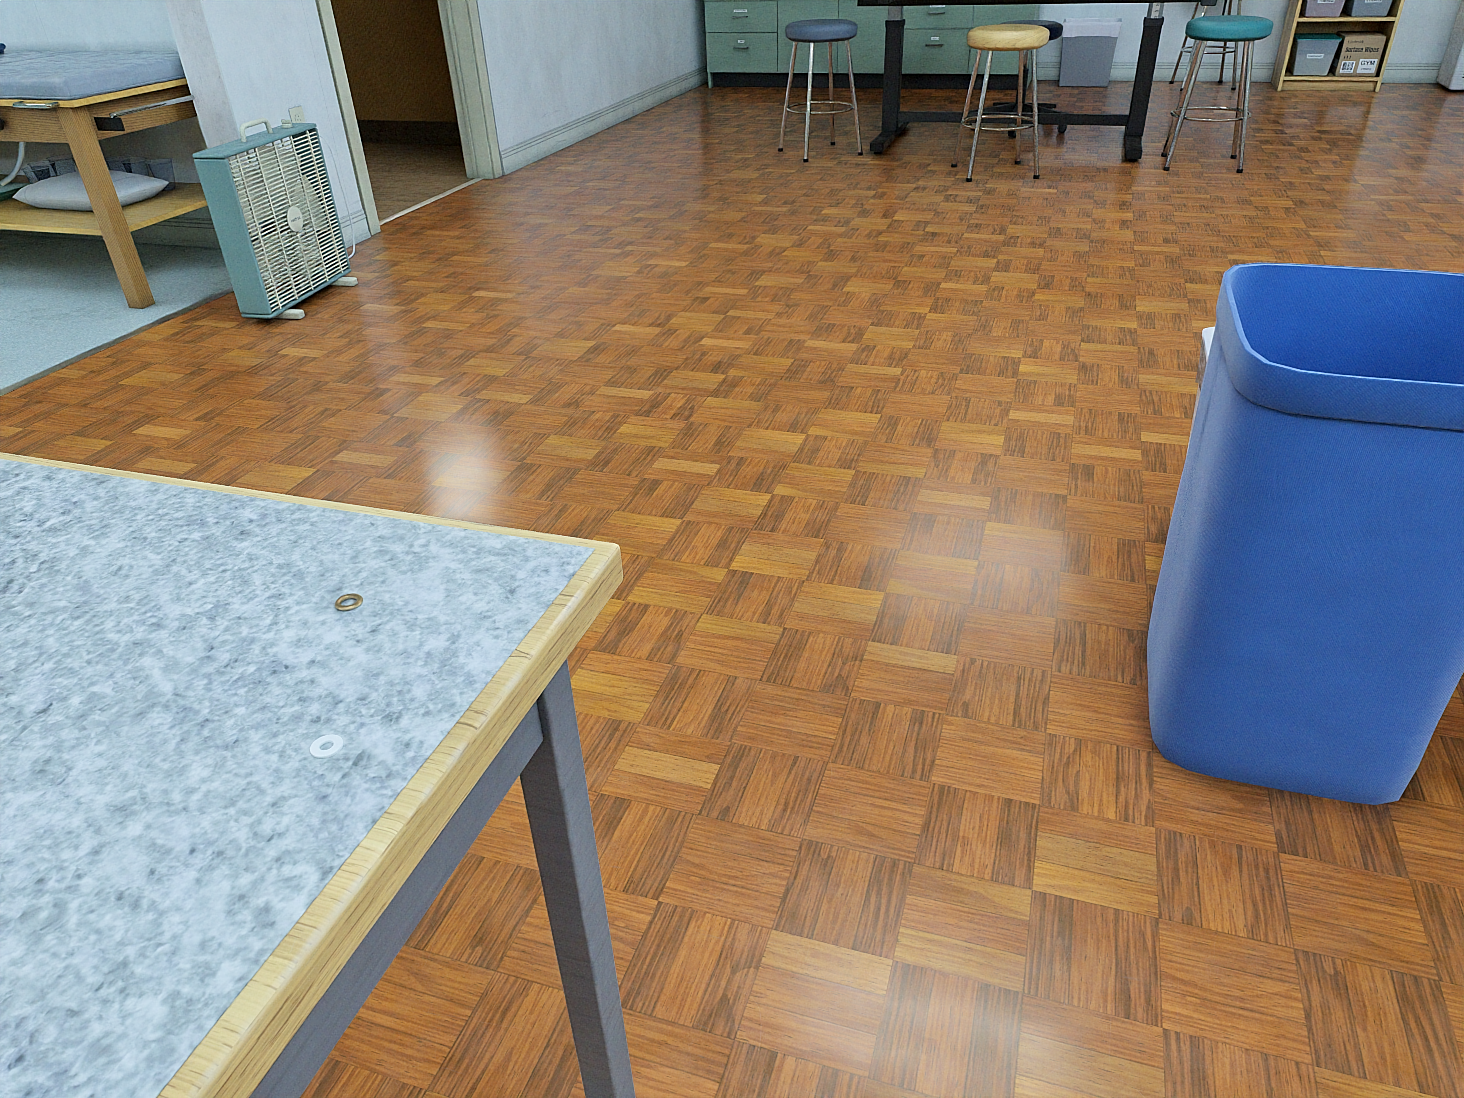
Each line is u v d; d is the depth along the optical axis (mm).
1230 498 1244
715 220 4127
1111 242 3675
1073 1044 1119
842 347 2898
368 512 641
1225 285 1368
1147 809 1401
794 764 1498
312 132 3342
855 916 1270
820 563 1953
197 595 567
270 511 645
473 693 487
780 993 1184
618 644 1759
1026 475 2220
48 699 494
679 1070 1109
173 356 3025
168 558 601
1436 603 1209
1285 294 1452
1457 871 1296
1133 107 4906
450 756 452
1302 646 1294
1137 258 3504
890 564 1941
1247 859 1323
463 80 4707
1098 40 6482
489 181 4884
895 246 3727
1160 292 3200
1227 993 1164
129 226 3333
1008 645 1719
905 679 1653
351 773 444
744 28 6897
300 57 3616
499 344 3015
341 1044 1149
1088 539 1992
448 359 2926
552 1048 1136
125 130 3279
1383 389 1095
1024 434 2390
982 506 2114
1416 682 1273
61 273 3809
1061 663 1673
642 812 1429
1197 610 1347
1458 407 1082
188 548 610
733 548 2009
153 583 579
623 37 6047
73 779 447
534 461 2360
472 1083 1105
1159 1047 1112
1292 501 1198
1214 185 4327
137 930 378
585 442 2435
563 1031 1153
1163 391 2567
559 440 2450
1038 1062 1103
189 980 359
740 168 4933
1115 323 2984
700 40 7221
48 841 417
